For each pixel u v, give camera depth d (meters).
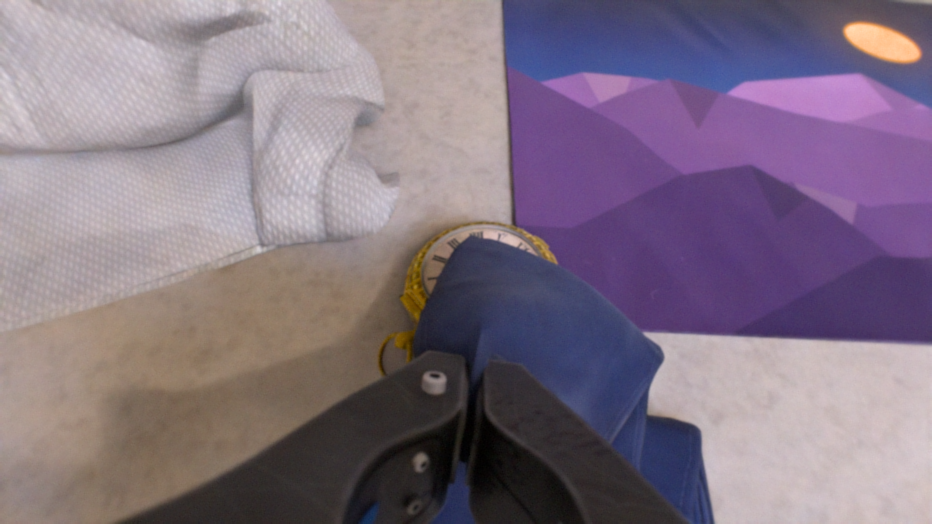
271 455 0.062
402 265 0.188
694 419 0.160
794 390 0.169
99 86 0.165
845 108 0.269
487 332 0.102
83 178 0.194
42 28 0.148
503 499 0.077
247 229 0.183
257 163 0.171
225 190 0.191
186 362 0.159
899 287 0.196
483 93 0.257
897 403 0.169
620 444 0.144
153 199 0.191
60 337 0.160
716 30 0.310
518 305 0.115
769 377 0.171
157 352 0.160
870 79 0.289
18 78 0.163
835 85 0.282
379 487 0.069
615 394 0.133
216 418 0.149
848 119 0.263
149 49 0.161
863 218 0.218
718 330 0.177
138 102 0.171
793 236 0.208
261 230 0.172
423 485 0.077
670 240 0.201
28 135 0.174
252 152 0.209
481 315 0.105
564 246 0.195
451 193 0.212
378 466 0.066
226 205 0.186
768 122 0.255
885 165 0.241
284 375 0.158
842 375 0.174
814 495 0.149
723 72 0.281
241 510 0.053
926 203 0.227
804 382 0.171
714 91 0.269
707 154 0.236
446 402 0.081
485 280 0.124
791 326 0.181
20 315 0.157
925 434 0.163
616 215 0.208
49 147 0.180
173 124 0.183
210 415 0.149
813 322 0.182
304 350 0.164
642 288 0.186
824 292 0.191
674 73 0.277
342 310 0.174
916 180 0.236
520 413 0.081
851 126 0.259
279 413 0.151
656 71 0.276
